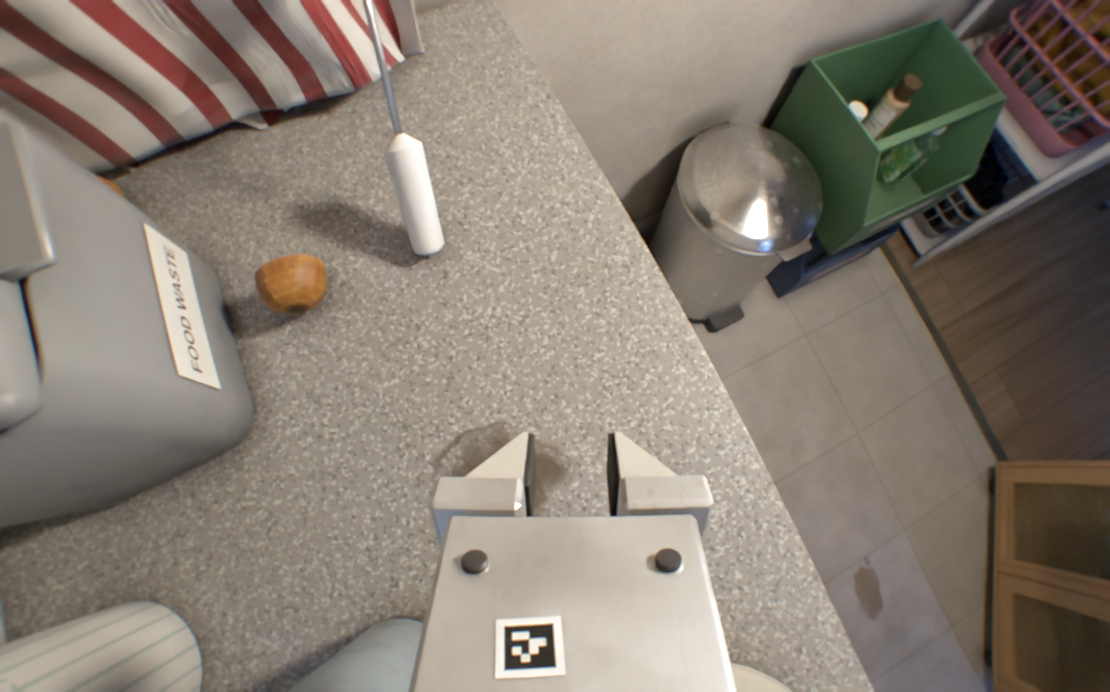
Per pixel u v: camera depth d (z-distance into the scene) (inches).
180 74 14.24
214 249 16.28
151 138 15.65
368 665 9.58
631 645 3.66
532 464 6.32
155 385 10.16
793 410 51.60
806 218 35.55
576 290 16.14
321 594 13.88
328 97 17.76
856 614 46.86
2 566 13.74
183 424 11.32
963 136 37.81
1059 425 51.70
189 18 12.82
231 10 12.74
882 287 55.02
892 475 50.17
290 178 16.93
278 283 13.86
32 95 12.86
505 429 15.13
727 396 15.48
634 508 5.14
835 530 48.84
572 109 30.41
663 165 42.93
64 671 10.10
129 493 13.59
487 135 17.39
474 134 17.39
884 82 41.94
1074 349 53.92
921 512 49.29
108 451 9.86
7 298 7.20
